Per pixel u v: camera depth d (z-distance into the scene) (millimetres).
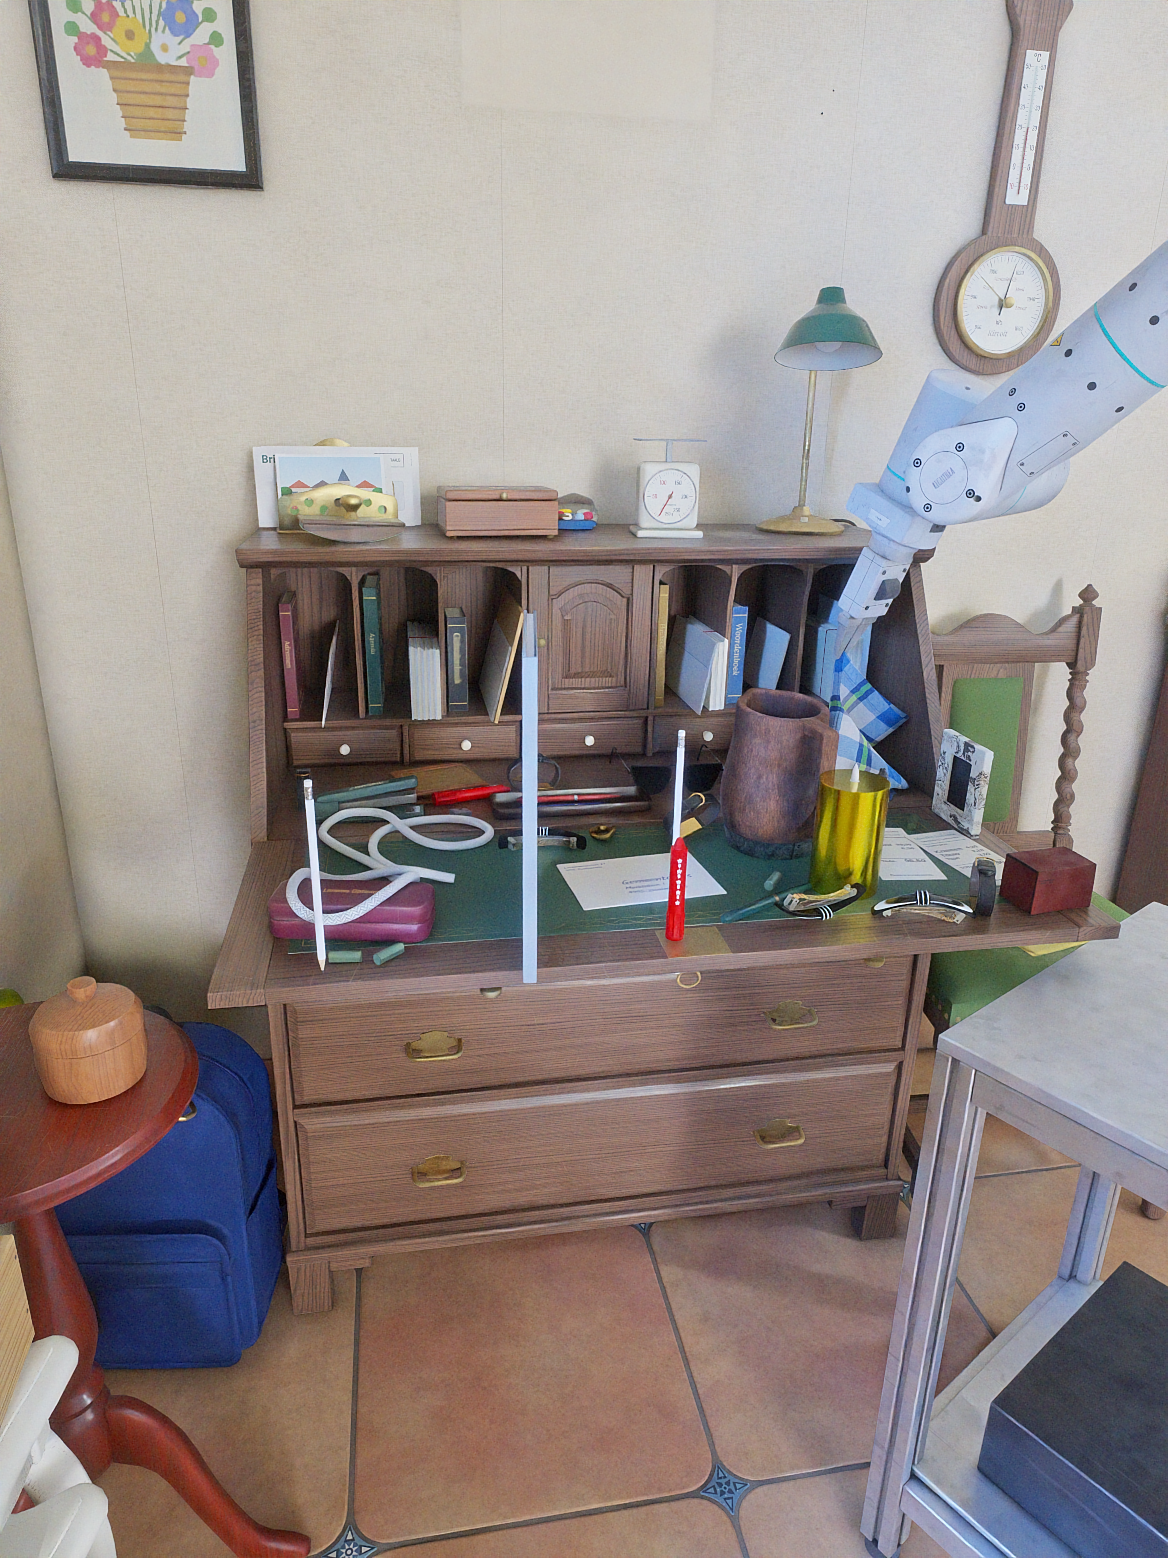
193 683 1613
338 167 1413
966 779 1278
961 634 1724
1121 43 1538
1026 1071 898
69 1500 646
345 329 1482
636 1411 1335
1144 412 1742
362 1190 1418
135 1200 1310
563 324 1532
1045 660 1757
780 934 1023
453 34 1385
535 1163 1455
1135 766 1982
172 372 1461
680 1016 1414
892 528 1218
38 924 1520
